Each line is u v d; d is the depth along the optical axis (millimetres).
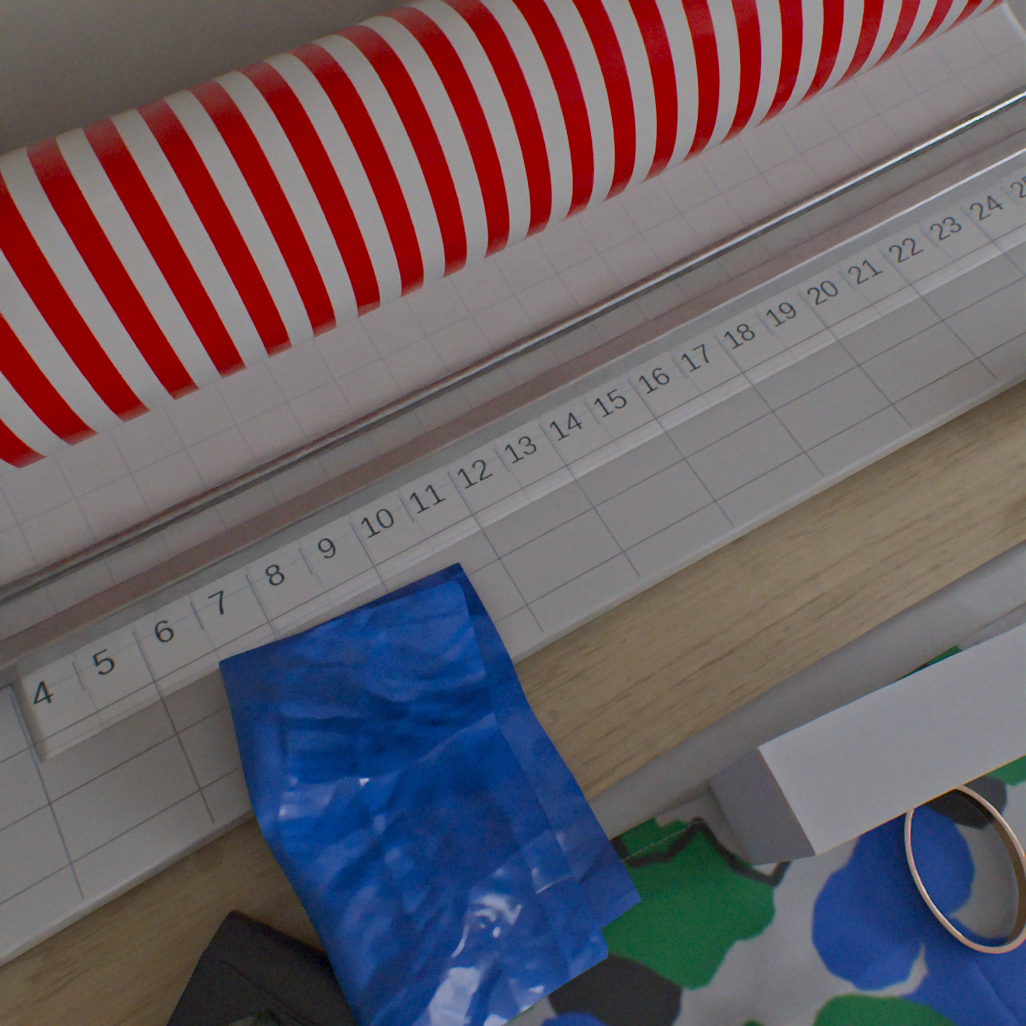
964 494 466
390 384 462
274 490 439
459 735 408
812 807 319
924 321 479
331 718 381
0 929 368
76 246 338
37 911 371
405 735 397
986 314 480
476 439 433
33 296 337
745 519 436
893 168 510
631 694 425
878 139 523
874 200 507
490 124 374
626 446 450
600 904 388
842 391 463
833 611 442
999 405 485
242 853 399
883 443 452
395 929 359
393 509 436
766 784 331
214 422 451
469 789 398
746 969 383
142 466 442
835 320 478
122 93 485
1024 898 390
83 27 450
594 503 438
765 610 441
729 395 461
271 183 353
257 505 436
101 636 404
